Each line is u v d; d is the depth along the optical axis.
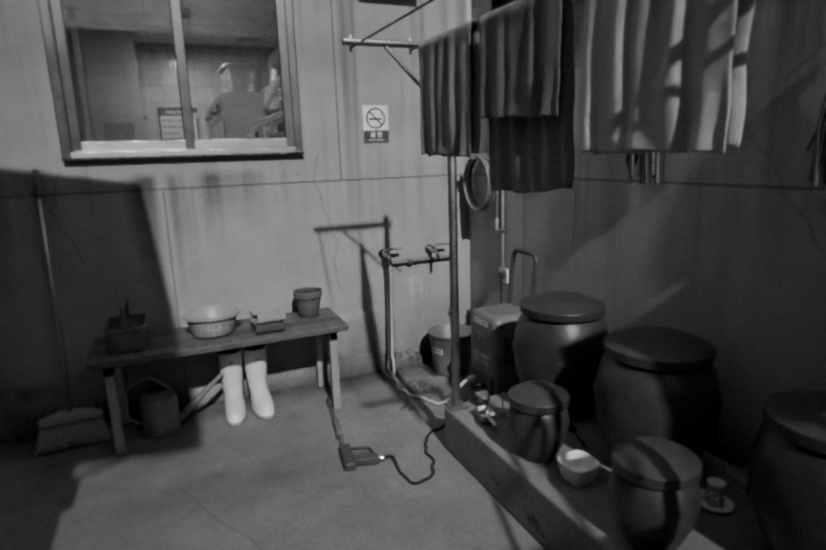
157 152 2.719
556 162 1.397
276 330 2.733
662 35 1.048
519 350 2.268
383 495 2.163
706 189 1.921
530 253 2.774
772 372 1.778
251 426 2.753
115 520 2.062
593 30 1.198
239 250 2.940
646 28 1.071
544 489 1.832
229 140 2.852
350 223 3.163
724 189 1.859
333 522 2.013
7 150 2.464
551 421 1.911
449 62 1.783
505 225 3.103
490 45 1.565
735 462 1.937
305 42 2.896
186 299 2.874
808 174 1.611
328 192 3.081
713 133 0.969
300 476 2.309
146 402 2.635
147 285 2.788
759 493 1.400
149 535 1.974
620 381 1.782
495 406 2.438
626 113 1.147
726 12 0.924
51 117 2.509
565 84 1.330
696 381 1.708
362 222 3.191
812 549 1.300
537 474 1.918
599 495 1.792
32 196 2.531
